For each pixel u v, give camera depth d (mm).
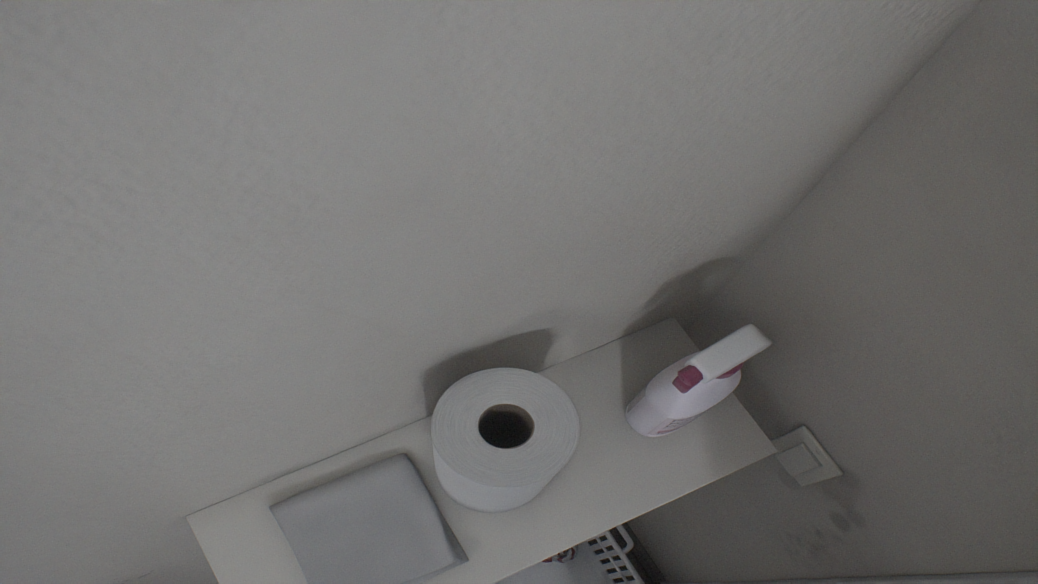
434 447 687
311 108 309
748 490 1204
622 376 945
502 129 386
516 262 566
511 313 677
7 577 779
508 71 342
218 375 524
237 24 254
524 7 307
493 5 298
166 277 380
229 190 336
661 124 457
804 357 874
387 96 322
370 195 390
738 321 961
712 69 421
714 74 427
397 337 608
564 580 1997
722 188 608
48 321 372
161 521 835
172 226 343
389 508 861
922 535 854
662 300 874
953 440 727
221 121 294
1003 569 762
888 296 703
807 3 398
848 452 897
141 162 296
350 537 849
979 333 632
